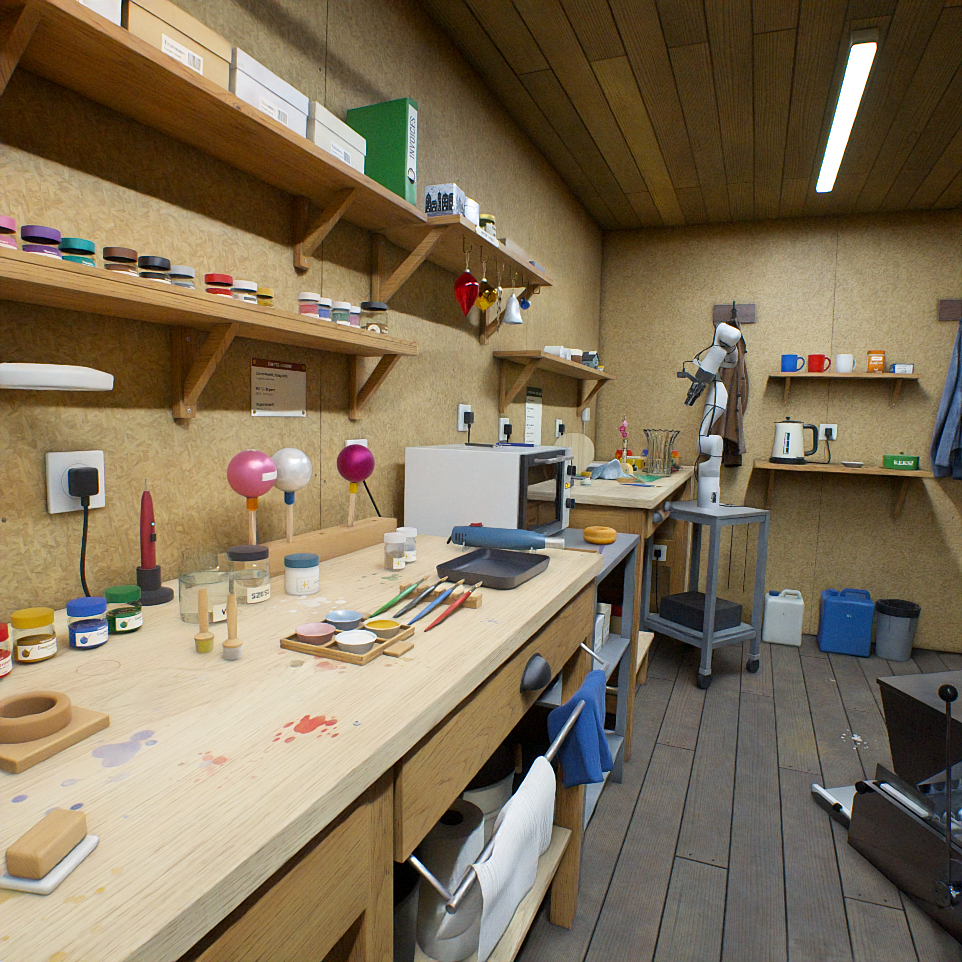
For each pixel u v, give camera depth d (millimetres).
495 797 1195
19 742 489
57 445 853
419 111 1685
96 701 596
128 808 434
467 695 709
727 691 2686
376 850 572
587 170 2766
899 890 1492
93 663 686
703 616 2777
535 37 1778
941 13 1545
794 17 1619
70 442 870
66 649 722
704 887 1519
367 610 903
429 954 1013
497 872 676
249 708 597
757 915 1422
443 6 1644
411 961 837
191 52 847
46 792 446
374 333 1295
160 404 1006
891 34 1656
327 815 472
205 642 727
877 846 1573
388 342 1346
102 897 349
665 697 2622
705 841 1696
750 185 2855
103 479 911
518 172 2386
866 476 3243
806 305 3291
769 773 2039
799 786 1963
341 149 1176
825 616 3151
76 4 658
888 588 3241
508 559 1240
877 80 1897
